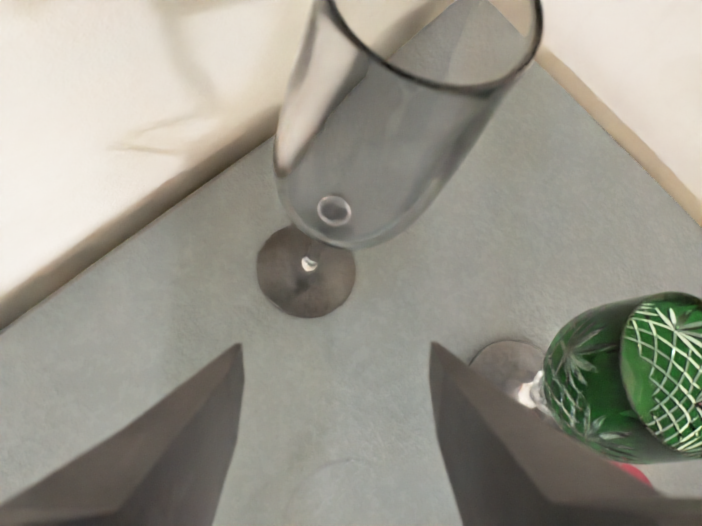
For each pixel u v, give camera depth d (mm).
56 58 189
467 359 323
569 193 378
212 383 102
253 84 315
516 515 80
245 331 298
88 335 279
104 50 204
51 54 186
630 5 393
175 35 228
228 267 307
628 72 428
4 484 250
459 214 352
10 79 181
